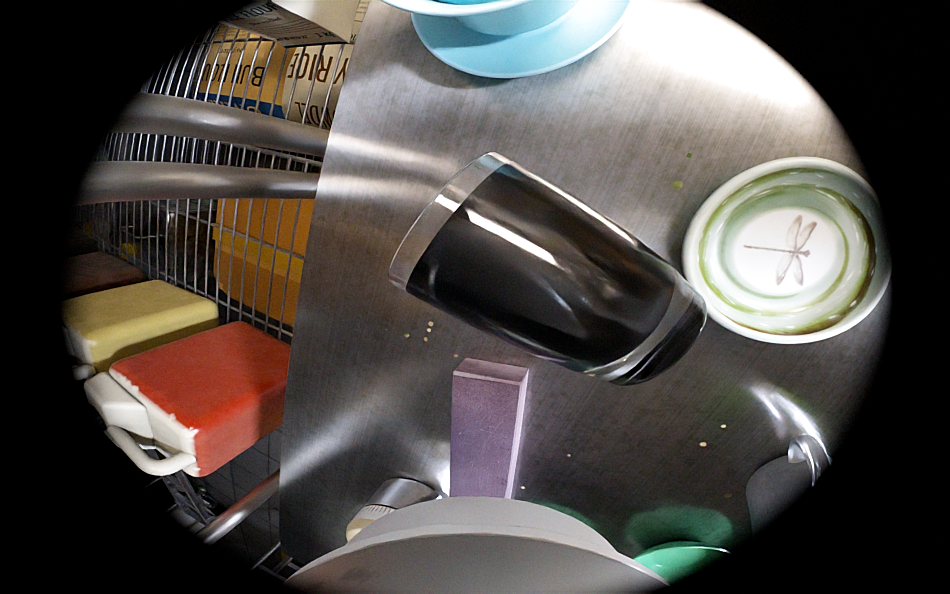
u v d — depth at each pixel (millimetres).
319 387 272
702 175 154
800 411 168
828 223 135
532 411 218
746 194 140
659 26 139
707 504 200
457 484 229
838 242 135
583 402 206
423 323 224
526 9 114
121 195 145
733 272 154
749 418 178
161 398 356
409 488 259
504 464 211
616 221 172
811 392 163
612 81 153
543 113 167
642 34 142
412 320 226
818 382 161
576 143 167
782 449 176
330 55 569
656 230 167
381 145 197
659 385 189
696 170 154
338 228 222
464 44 157
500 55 154
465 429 212
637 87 151
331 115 614
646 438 200
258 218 676
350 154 205
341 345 251
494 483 219
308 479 320
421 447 257
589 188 171
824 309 141
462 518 75
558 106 164
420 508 85
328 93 408
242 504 375
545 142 171
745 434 181
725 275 155
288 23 324
